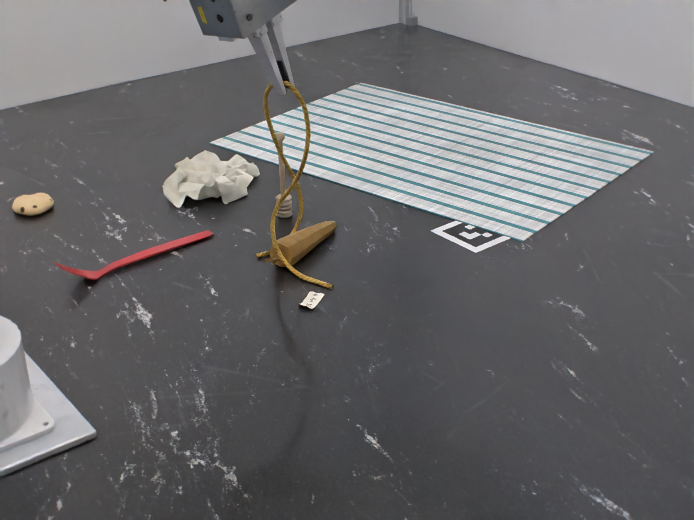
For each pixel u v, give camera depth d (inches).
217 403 36.65
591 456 33.65
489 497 31.96
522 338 40.18
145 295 43.74
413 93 67.13
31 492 32.53
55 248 47.87
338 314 42.06
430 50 75.93
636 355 38.97
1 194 53.57
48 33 65.69
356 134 60.40
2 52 64.33
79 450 34.39
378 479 32.81
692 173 54.51
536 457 33.66
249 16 38.13
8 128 62.49
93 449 34.42
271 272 45.40
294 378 37.98
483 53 75.00
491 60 73.41
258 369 38.55
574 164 55.74
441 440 34.54
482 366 38.48
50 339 40.70
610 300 42.70
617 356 38.93
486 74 70.50
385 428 35.18
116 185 54.38
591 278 44.41
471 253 46.70
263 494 32.26
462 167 55.63
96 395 37.22
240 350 39.75
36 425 34.78
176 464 33.65
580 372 38.01
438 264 45.80
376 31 80.90
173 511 31.63
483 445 34.26
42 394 36.75
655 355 38.94
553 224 49.26
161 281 44.83
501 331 40.67
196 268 45.85
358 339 40.32
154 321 41.81
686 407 35.96
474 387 37.27
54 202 52.55
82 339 40.66
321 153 57.80
